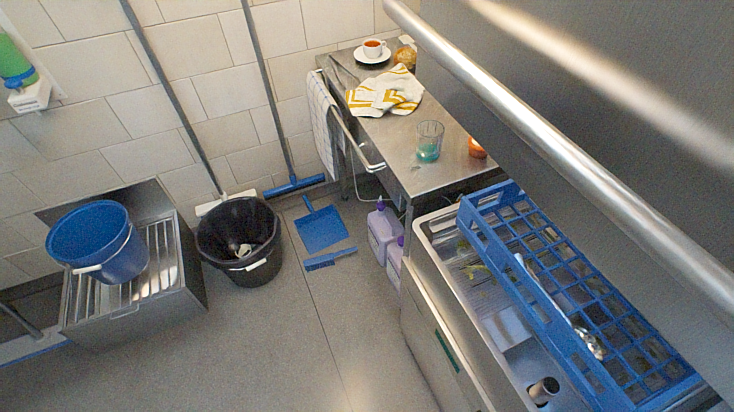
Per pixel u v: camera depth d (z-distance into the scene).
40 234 1.598
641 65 0.283
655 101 0.282
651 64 0.276
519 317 0.880
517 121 0.336
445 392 1.191
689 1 0.242
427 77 0.597
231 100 1.518
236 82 1.473
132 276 1.539
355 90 1.272
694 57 0.249
